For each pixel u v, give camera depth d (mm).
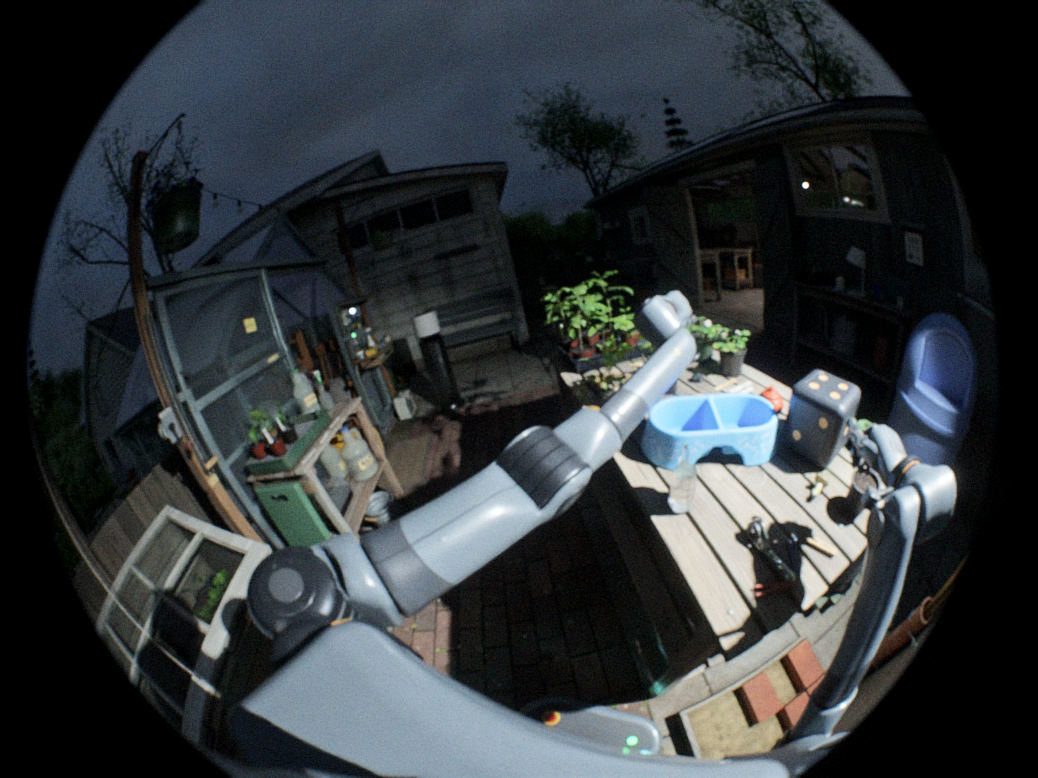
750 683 382
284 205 2984
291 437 1013
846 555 213
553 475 299
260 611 127
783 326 2397
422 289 4060
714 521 415
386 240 2543
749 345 2732
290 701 61
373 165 6227
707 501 460
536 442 326
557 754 54
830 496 324
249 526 862
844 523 261
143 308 477
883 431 181
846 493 304
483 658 843
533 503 293
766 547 311
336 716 62
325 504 983
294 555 184
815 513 318
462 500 271
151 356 527
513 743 61
